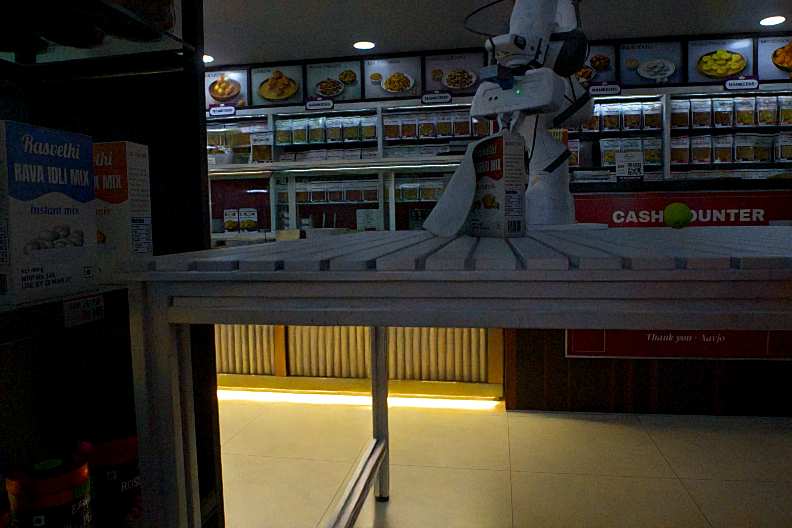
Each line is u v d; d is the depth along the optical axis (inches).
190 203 34.62
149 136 35.33
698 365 101.03
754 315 19.88
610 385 104.07
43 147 23.33
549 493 75.37
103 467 28.12
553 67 46.55
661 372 102.27
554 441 93.04
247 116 191.15
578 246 27.71
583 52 45.57
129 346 36.72
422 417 105.93
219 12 140.93
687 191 98.82
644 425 98.90
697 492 74.10
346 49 175.19
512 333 106.54
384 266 21.57
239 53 176.45
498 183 40.60
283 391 122.22
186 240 35.41
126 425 30.43
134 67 34.70
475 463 85.40
